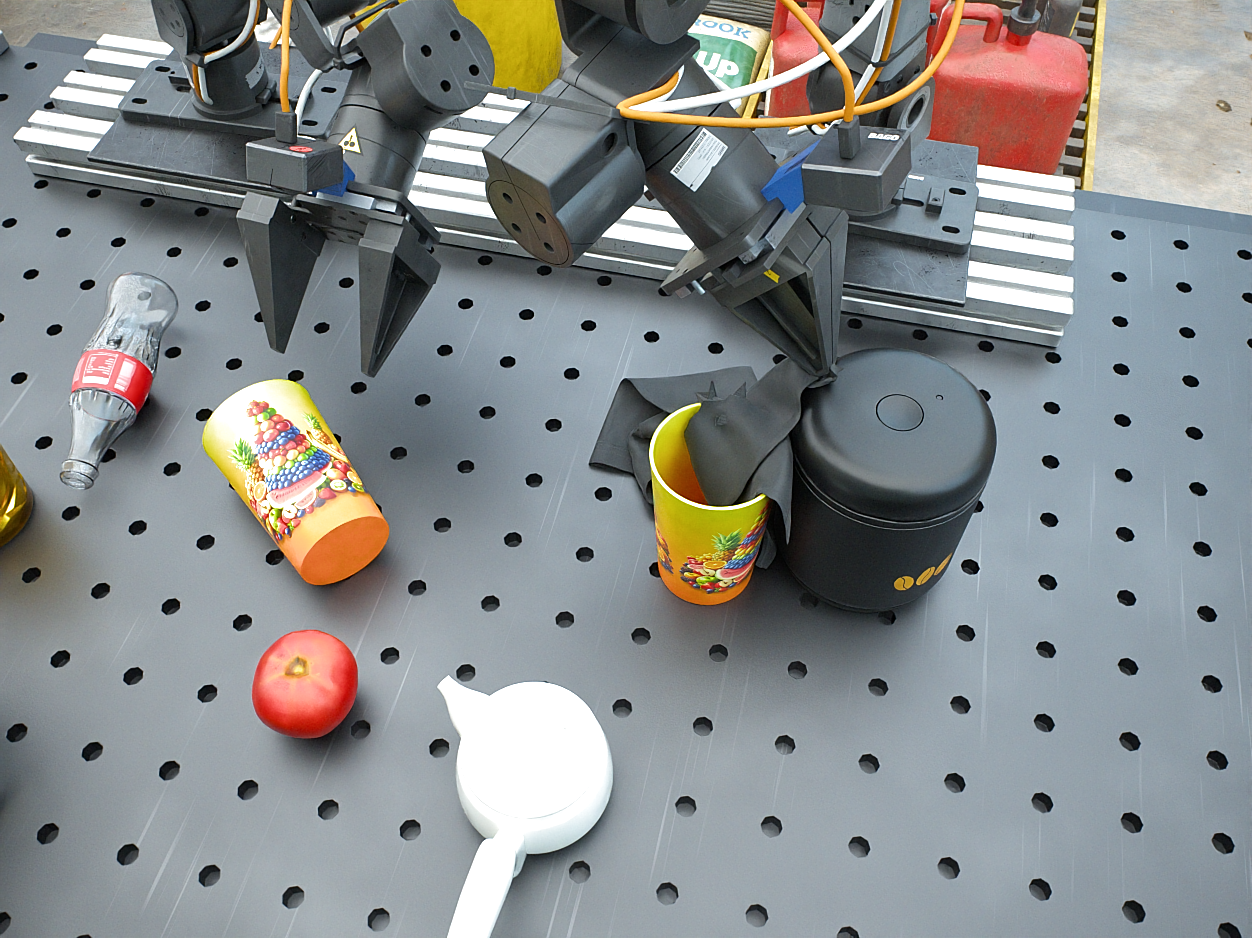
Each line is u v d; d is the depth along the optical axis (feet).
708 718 2.318
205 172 3.094
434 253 3.124
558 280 3.062
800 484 2.233
